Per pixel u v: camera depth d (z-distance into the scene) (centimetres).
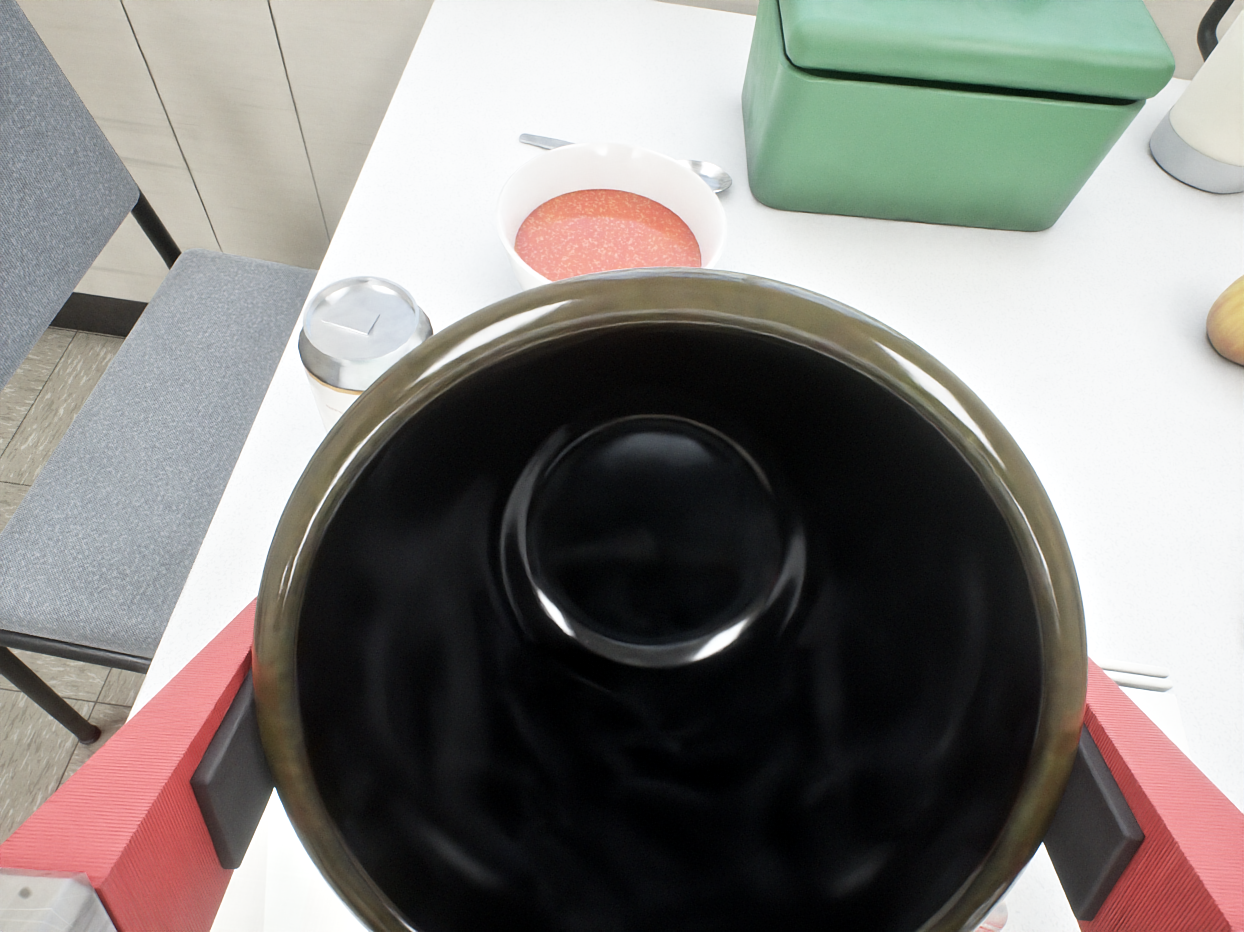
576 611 16.0
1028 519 8.3
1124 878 8.6
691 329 8.3
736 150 70.0
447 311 58.0
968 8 56.1
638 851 12.3
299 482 8.7
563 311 8.1
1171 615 50.0
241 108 104.9
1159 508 54.1
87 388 140.3
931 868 9.7
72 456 79.5
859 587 13.9
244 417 83.4
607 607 16.0
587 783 13.6
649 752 14.5
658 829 12.8
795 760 13.2
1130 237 68.2
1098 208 69.9
